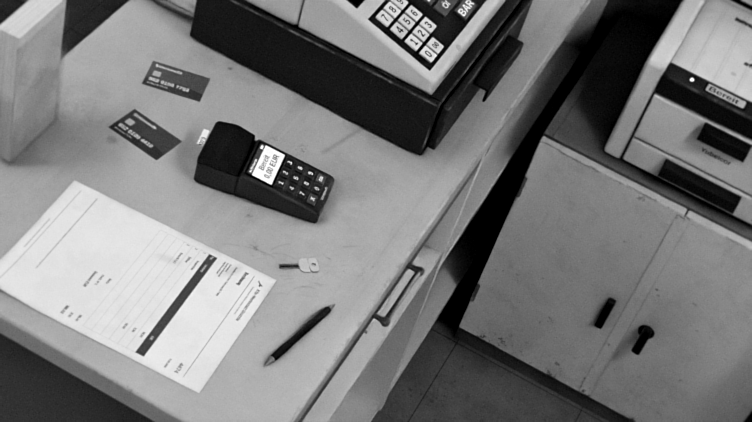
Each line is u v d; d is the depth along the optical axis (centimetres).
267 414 169.4
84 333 171.0
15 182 184.8
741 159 250.6
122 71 203.7
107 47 206.4
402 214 197.4
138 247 182.0
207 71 208.0
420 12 203.9
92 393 174.8
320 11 199.0
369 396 280.8
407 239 194.4
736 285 266.0
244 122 202.5
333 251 189.7
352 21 197.5
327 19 199.3
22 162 187.4
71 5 355.8
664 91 253.0
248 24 204.9
